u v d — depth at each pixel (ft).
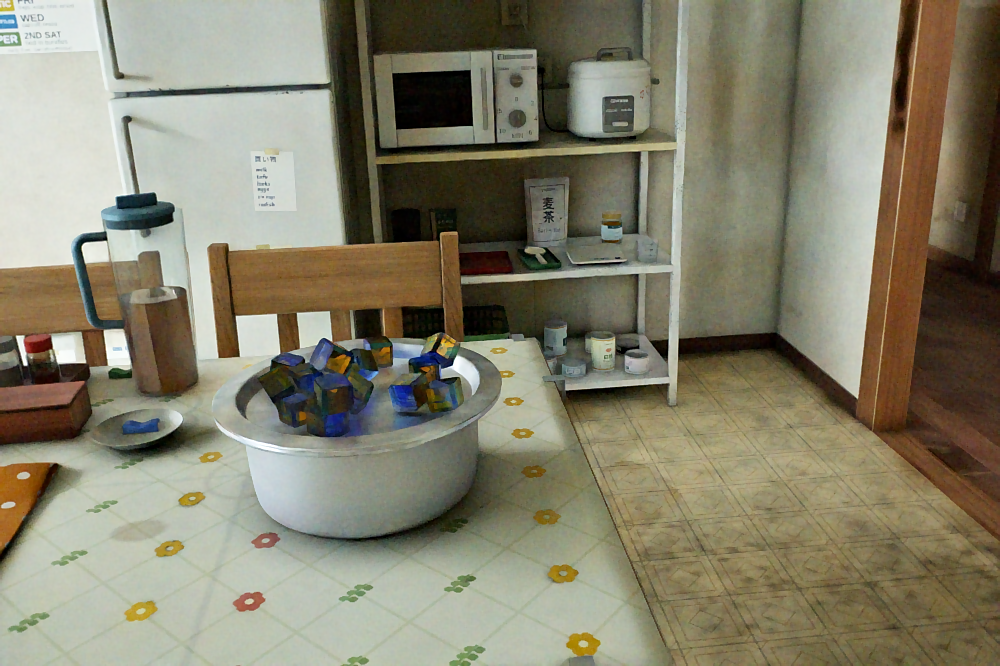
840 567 6.441
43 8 8.708
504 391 3.843
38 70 8.892
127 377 4.143
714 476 7.776
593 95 8.318
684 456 8.148
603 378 9.121
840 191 8.808
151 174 7.254
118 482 3.182
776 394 9.398
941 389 9.372
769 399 9.283
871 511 7.144
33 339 3.927
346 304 4.716
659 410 9.120
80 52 8.877
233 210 7.415
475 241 9.914
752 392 9.470
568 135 9.067
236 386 2.949
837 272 8.986
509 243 9.781
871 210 8.231
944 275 13.338
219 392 2.915
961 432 8.412
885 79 7.838
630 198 9.930
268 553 2.716
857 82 8.331
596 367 9.317
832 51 8.780
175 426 3.523
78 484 3.178
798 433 8.511
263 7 6.928
